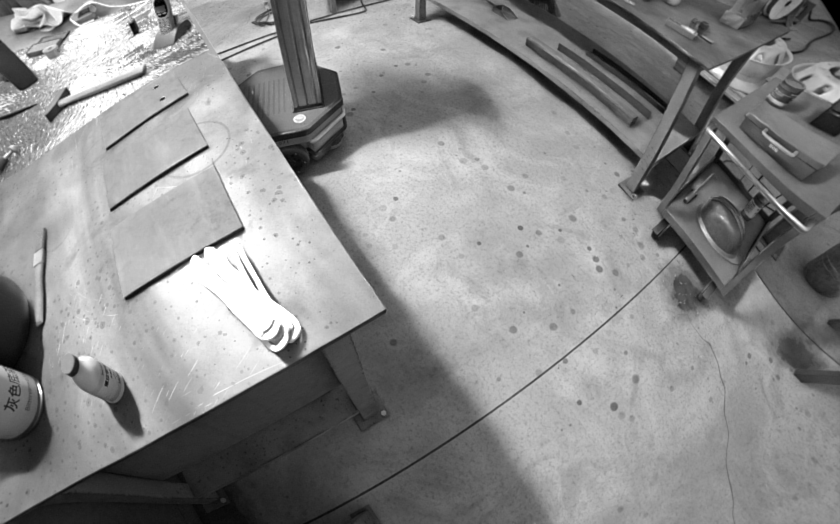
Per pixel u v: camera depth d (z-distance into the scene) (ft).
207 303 1.618
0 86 2.749
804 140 2.636
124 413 1.390
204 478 3.192
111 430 1.351
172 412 1.407
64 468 1.246
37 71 2.847
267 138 2.041
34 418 1.307
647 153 4.698
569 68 5.553
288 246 1.735
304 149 5.199
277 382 2.421
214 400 1.436
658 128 4.282
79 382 1.177
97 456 1.290
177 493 2.843
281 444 3.371
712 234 4.324
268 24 7.630
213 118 2.146
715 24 3.573
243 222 1.798
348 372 2.439
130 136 2.142
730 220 4.031
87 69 2.728
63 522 1.735
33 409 1.302
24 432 1.278
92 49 2.939
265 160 1.967
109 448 1.313
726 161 5.892
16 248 1.790
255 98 5.142
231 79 2.324
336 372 2.314
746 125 2.914
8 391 1.190
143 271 1.662
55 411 1.361
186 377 1.474
